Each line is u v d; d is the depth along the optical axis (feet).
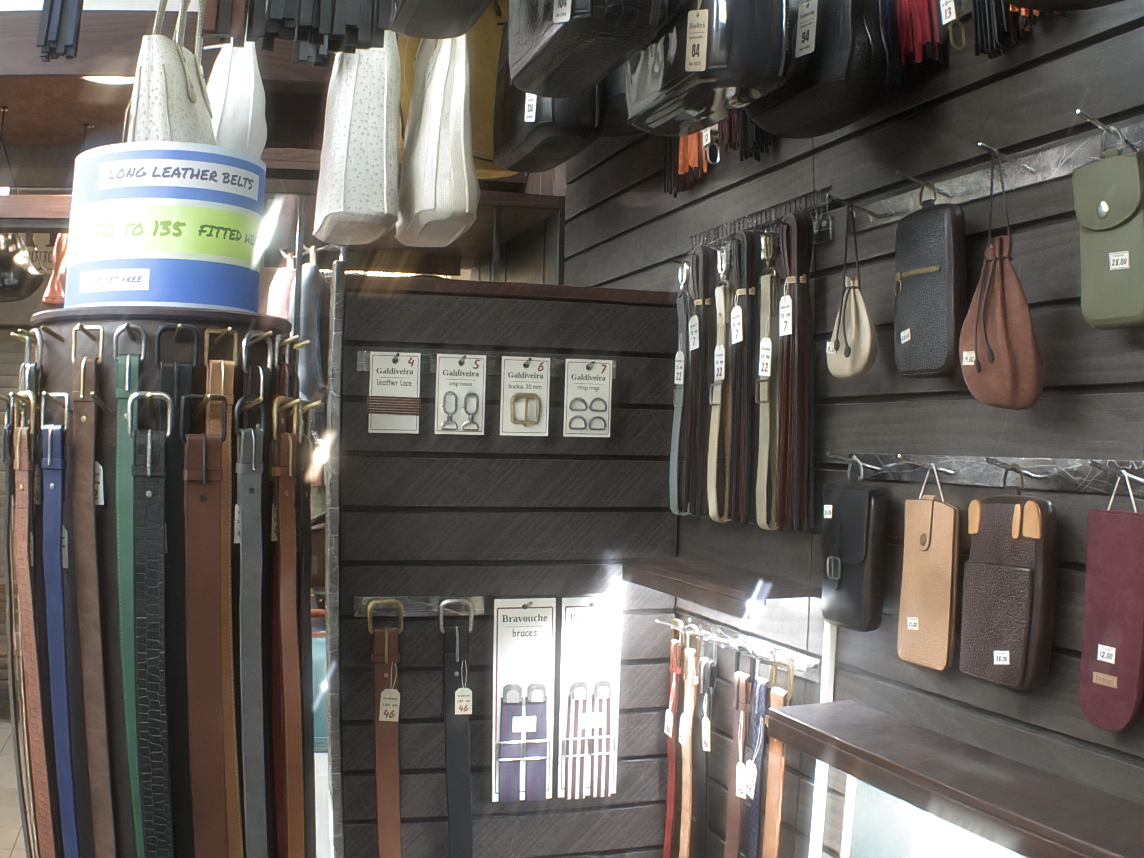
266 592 4.339
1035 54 3.227
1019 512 3.104
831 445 4.461
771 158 4.955
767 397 4.703
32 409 3.908
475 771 5.529
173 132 4.205
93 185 4.109
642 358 5.785
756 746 4.687
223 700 4.063
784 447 4.528
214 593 3.953
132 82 9.115
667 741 5.822
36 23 7.424
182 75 4.294
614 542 5.739
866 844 3.983
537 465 5.625
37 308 22.943
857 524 3.943
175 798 3.947
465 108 5.262
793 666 4.461
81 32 7.530
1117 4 2.843
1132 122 2.835
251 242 4.381
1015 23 3.214
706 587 4.693
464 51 5.253
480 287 5.539
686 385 5.620
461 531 5.515
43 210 8.974
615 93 5.520
